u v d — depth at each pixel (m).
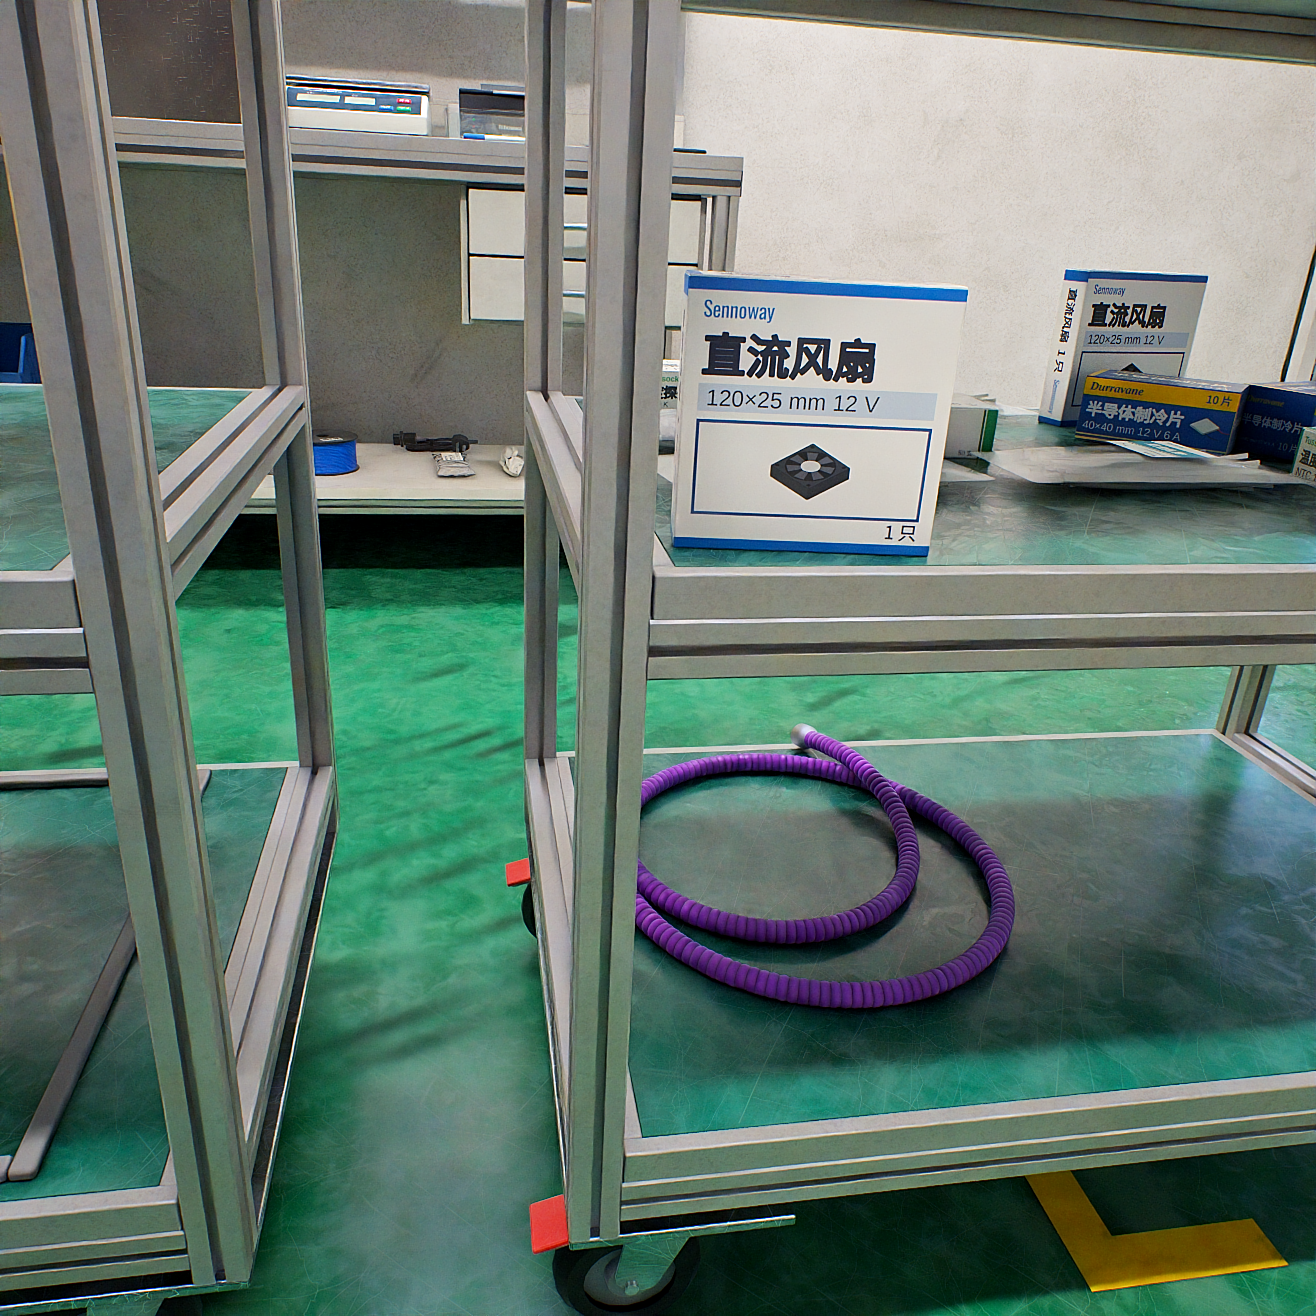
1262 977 0.785
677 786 1.007
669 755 1.065
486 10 2.180
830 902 0.846
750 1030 0.708
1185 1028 0.730
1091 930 0.829
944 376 0.488
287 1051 0.756
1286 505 0.667
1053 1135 0.663
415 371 2.427
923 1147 0.647
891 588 0.498
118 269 0.403
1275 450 0.818
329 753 0.990
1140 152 2.512
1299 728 1.681
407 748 1.474
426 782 1.390
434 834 1.274
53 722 1.495
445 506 2.057
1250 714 1.161
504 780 1.403
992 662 0.522
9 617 0.435
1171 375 0.922
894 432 0.497
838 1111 0.647
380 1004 1.000
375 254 2.320
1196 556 0.547
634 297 0.436
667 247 0.423
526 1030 0.978
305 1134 0.857
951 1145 0.651
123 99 1.747
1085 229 2.560
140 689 0.455
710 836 0.928
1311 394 0.789
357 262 2.320
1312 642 0.557
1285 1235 0.814
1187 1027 0.731
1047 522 0.597
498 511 2.069
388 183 2.271
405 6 2.154
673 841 0.918
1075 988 0.764
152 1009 0.517
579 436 0.721
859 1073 0.677
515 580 2.167
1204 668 1.900
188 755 0.489
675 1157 0.616
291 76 1.865
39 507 0.527
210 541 0.539
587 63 2.247
